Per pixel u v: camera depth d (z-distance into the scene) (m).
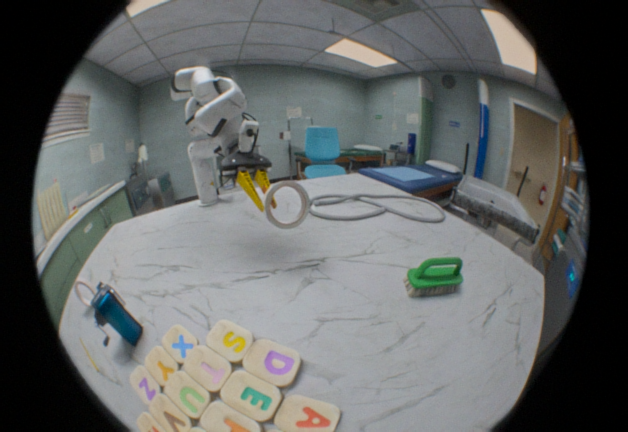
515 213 0.649
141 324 0.198
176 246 0.459
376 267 0.391
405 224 0.565
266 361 0.191
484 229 1.704
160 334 0.198
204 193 0.720
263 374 0.170
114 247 0.406
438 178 1.604
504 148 1.249
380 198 0.781
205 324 0.248
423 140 2.304
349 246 0.470
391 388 0.148
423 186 1.348
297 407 0.132
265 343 0.218
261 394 0.142
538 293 0.137
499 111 1.084
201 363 0.165
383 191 0.870
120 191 0.833
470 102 1.491
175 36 0.683
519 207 0.627
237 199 0.802
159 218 0.641
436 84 1.883
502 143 1.255
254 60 2.060
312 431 0.096
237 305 0.299
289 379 0.166
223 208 0.713
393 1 0.521
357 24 1.060
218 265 0.399
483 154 1.446
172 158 2.312
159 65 1.086
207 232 0.538
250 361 0.188
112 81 0.550
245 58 1.910
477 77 1.129
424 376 0.149
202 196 0.724
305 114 3.133
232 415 0.101
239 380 0.156
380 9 0.681
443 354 0.171
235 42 1.329
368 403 0.134
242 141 0.360
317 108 3.178
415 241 0.473
